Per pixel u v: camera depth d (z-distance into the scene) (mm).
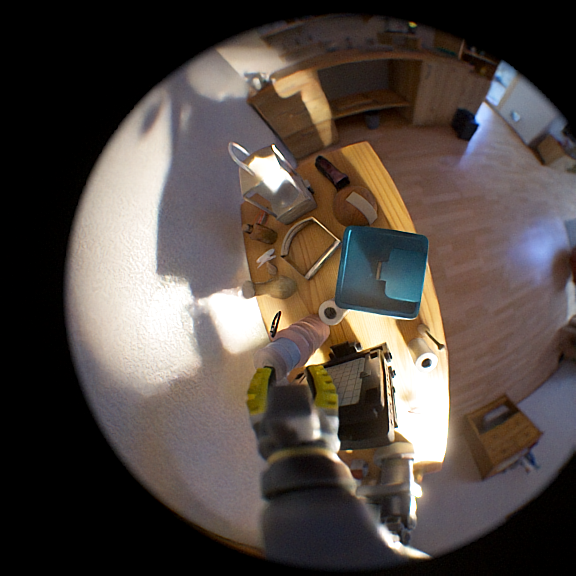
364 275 190
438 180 956
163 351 111
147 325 95
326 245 319
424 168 967
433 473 700
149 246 107
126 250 63
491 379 973
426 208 1015
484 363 993
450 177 924
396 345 307
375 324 312
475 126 536
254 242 356
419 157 959
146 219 93
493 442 504
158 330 112
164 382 92
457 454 791
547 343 738
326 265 322
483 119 599
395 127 947
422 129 888
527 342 846
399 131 948
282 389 61
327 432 60
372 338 316
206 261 238
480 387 1005
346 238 189
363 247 187
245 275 355
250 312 340
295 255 335
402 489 155
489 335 974
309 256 328
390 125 953
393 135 970
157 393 73
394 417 144
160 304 125
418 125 866
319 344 268
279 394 57
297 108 545
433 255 1044
